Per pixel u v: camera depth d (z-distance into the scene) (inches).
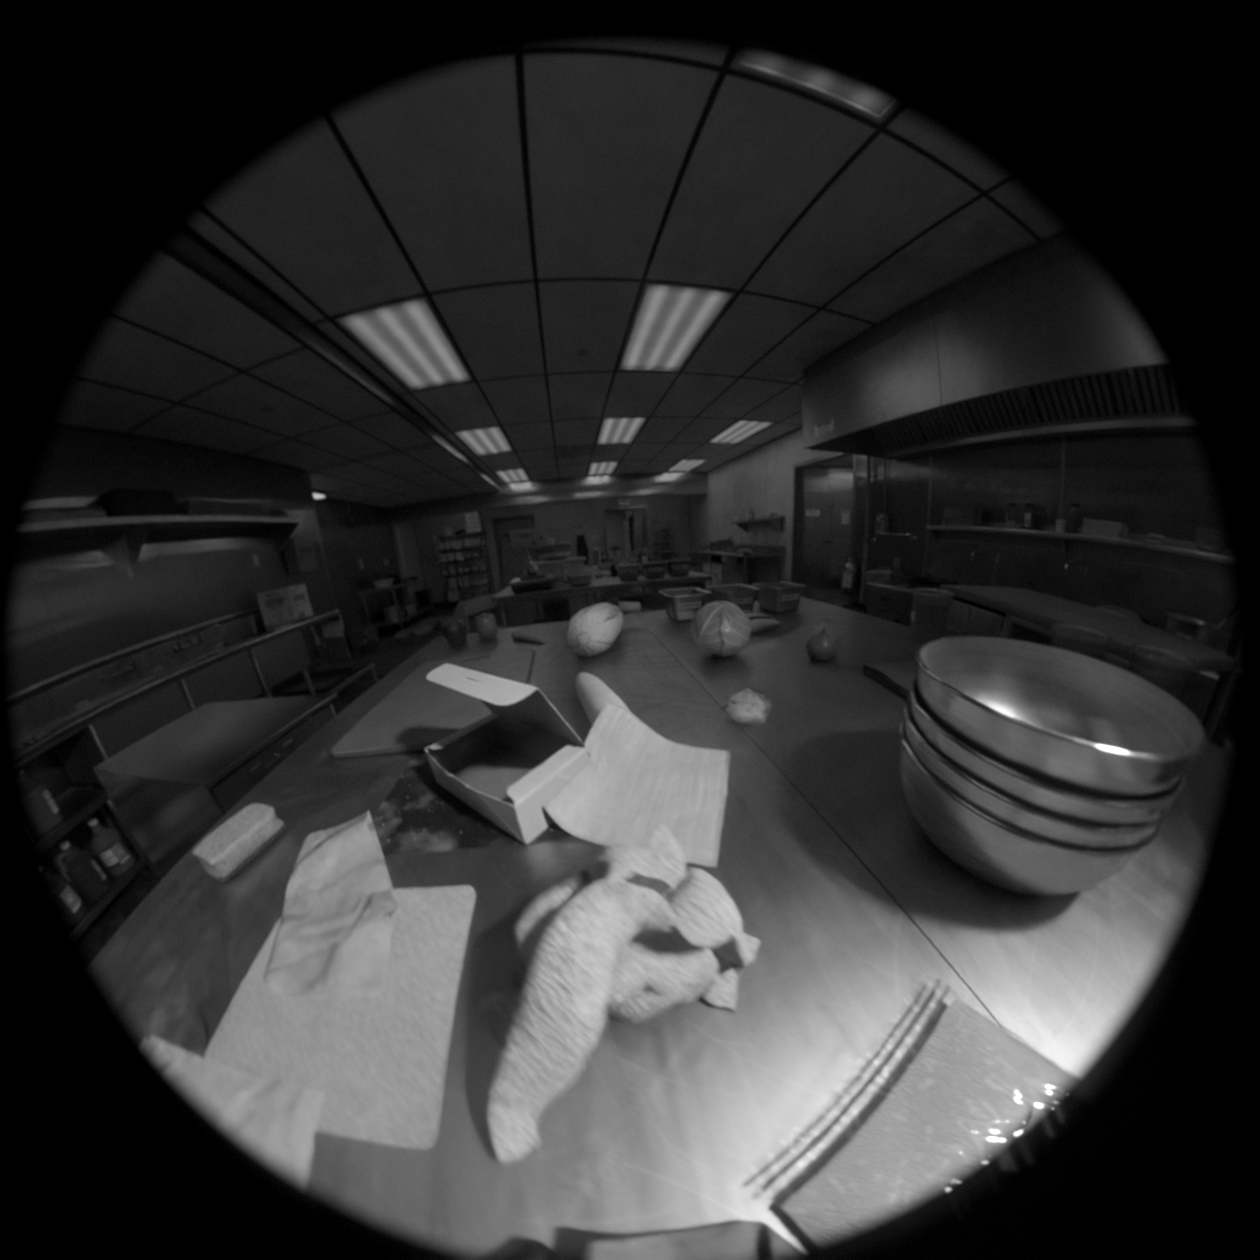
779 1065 5.64
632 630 46.07
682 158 27.56
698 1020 7.06
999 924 7.07
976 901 8.11
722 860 12.16
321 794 16.53
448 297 54.90
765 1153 3.83
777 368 100.45
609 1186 3.52
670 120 21.13
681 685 27.99
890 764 15.82
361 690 130.71
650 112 19.96
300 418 79.60
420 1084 5.24
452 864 12.56
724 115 19.65
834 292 56.83
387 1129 4.02
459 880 11.83
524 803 13.14
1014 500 73.29
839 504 248.81
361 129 14.51
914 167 20.17
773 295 61.43
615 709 19.34
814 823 13.19
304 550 119.31
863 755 16.90
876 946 7.94
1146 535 38.83
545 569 120.99
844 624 41.48
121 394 30.40
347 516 206.25
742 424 165.97
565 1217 2.86
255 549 98.29
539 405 125.77
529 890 11.47
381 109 12.88
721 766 17.54
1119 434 38.58
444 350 75.85
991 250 29.48
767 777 16.42
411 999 7.38
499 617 179.50
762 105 17.24
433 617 247.43
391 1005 7.10
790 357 91.83
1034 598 38.68
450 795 16.63
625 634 44.41
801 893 10.30
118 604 47.09
